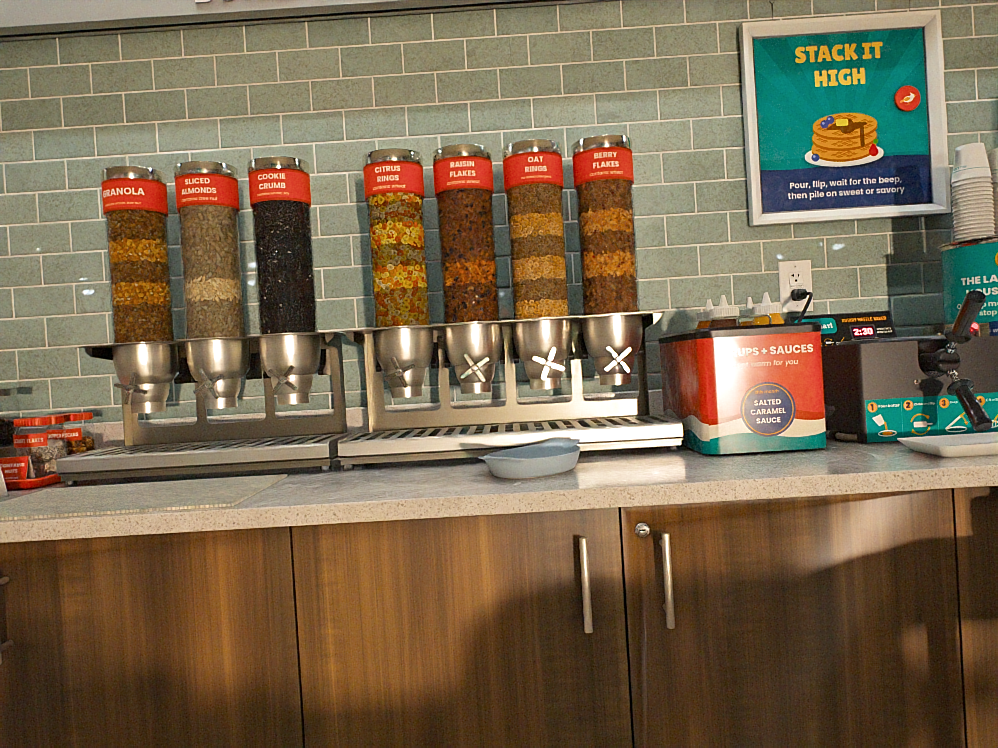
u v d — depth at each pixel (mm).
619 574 1115
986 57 1829
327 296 1857
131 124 1859
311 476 1394
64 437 1680
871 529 1109
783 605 1113
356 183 1852
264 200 1544
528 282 1550
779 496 1081
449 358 1583
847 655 1112
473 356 1548
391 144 1850
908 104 1814
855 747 1114
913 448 1244
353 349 1858
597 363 1582
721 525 1112
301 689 1133
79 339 1866
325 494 1176
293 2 1763
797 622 1113
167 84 1855
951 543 1108
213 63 1854
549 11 1841
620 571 1115
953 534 1108
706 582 1114
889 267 1838
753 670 1114
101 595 1126
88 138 1859
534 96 1845
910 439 1273
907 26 1814
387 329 1543
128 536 1124
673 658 1116
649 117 1841
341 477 1357
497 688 1120
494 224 1850
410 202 1561
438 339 1686
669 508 1113
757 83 1825
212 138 1856
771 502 1111
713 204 1842
